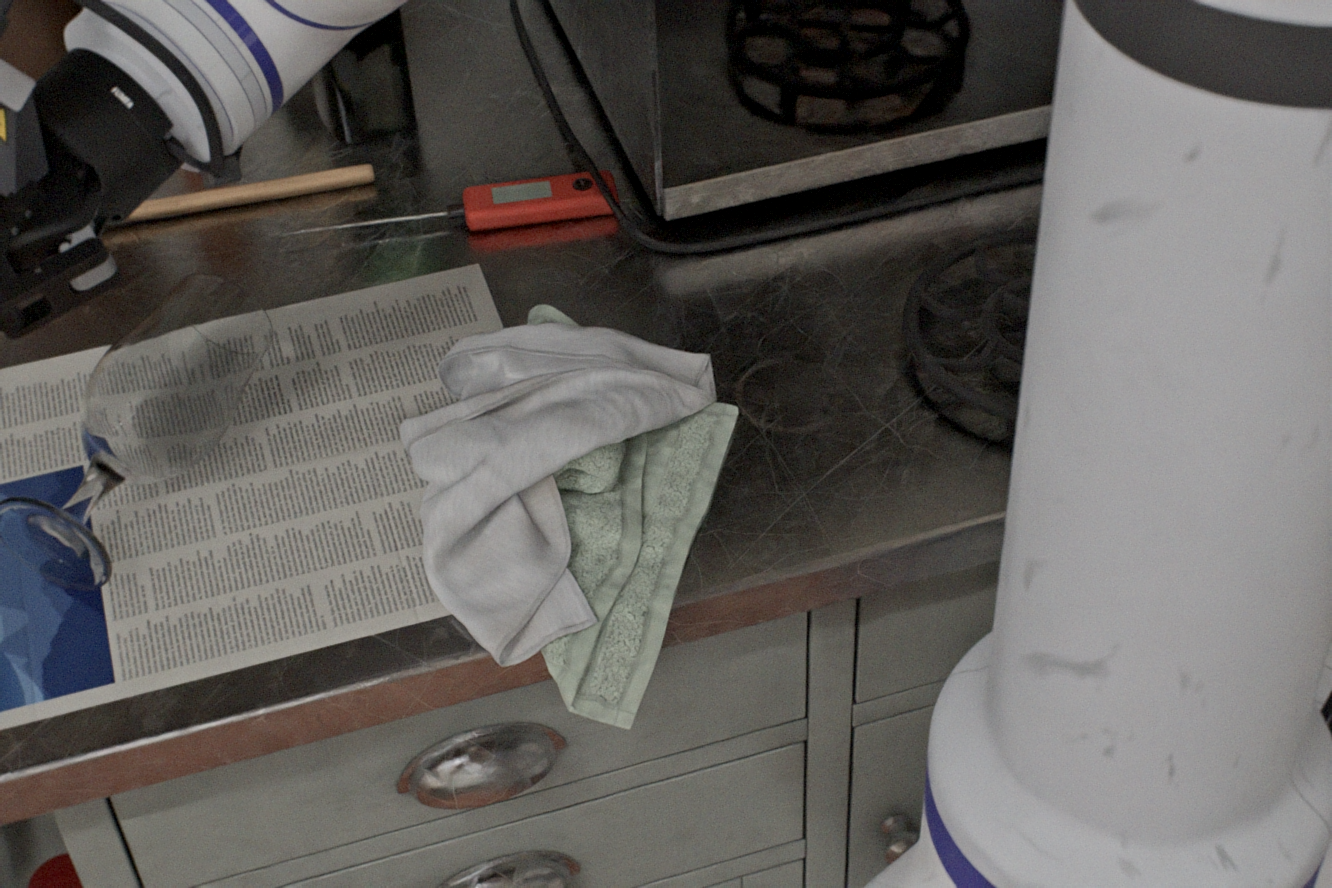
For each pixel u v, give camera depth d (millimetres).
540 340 1244
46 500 1209
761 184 1357
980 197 1392
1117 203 556
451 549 1150
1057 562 661
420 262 1360
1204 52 507
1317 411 583
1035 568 676
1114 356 589
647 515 1179
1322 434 591
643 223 1383
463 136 1462
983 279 1308
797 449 1221
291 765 1166
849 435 1228
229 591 1152
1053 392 624
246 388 1274
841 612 1228
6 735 1083
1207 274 551
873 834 1404
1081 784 719
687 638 1160
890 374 1266
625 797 1286
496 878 1284
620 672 1124
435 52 1541
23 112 923
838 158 1363
